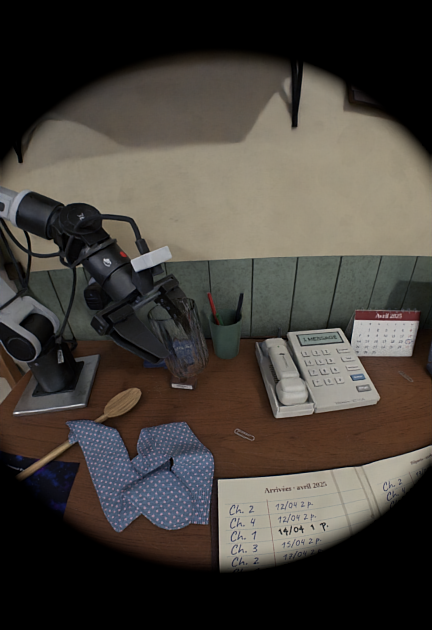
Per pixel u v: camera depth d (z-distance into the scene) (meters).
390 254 0.470
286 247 0.471
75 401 0.404
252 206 0.433
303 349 0.449
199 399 0.414
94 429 0.346
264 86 0.333
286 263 0.488
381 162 0.383
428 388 0.388
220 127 0.369
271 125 0.365
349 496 0.247
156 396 0.424
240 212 0.439
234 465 0.308
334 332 0.478
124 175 0.408
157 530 0.237
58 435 0.350
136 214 0.444
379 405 0.373
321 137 0.370
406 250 0.464
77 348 0.564
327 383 0.387
